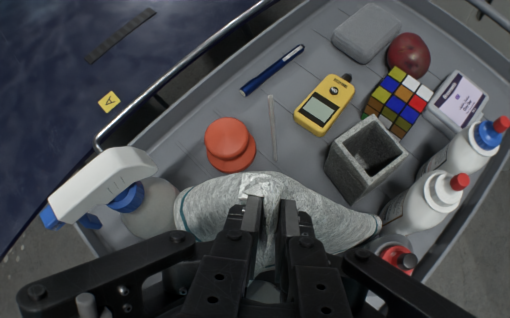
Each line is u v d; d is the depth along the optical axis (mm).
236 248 101
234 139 434
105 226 471
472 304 1097
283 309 77
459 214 423
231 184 200
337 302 71
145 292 103
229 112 514
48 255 1334
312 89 515
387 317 85
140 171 261
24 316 62
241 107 515
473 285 1123
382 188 451
